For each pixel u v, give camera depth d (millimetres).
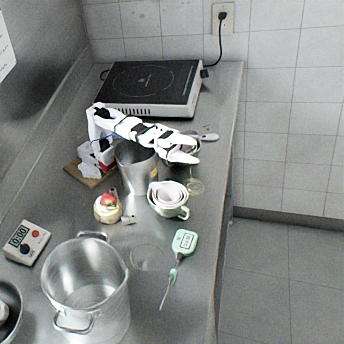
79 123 1636
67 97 1723
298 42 1613
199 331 957
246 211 2173
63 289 1058
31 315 1068
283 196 2045
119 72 1735
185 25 1713
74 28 1777
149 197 1209
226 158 1332
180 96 1520
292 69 1678
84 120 1643
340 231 2053
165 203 1161
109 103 1590
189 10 1673
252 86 1770
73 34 1772
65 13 1690
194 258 1092
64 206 1321
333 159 1847
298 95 1730
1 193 1317
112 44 1873
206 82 1659
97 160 1345
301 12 1551
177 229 1169
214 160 1336
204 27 1692
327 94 1692
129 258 1131
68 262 1035
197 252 1103
